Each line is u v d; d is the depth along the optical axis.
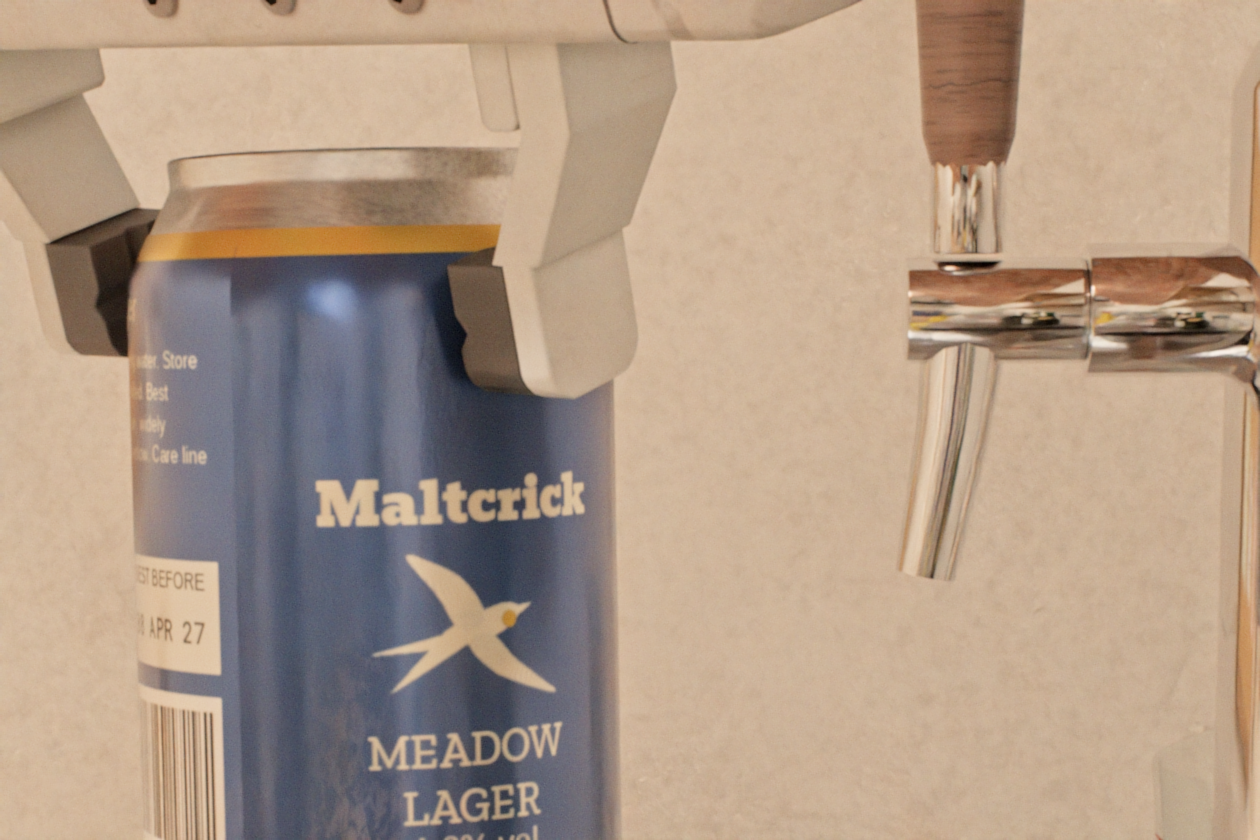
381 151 0.395
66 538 1.176
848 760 1.163
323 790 0.395
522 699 0.400
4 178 0.434
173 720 0.408
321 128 1.152
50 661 1.182
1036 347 0.790
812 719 1.162
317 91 1.150
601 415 0.412
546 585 0.402
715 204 1.144
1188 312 0.779
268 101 1.152
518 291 0.377
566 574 0.405
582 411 0.407
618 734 0.422
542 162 0.365
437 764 0.396
